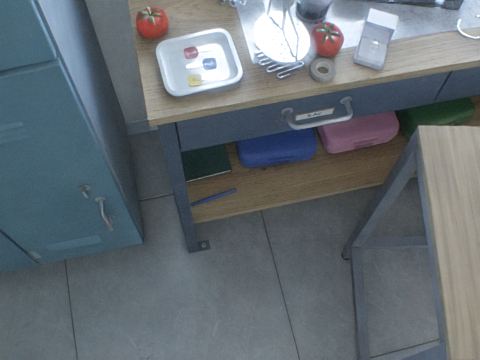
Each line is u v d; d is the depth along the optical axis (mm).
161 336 1524
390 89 990
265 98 905
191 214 1340
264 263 1611
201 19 970
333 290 1579
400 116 1512
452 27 968
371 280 1591
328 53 913
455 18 977
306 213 1675
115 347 1510
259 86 913
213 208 1445
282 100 923
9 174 1017
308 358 1501
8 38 696
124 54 1424
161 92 907
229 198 1456
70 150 991
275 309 1556
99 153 1025
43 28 700
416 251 1627
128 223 1374
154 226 1655
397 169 1065
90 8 1244
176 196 1219
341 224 1661
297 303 1564
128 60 1450
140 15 922
